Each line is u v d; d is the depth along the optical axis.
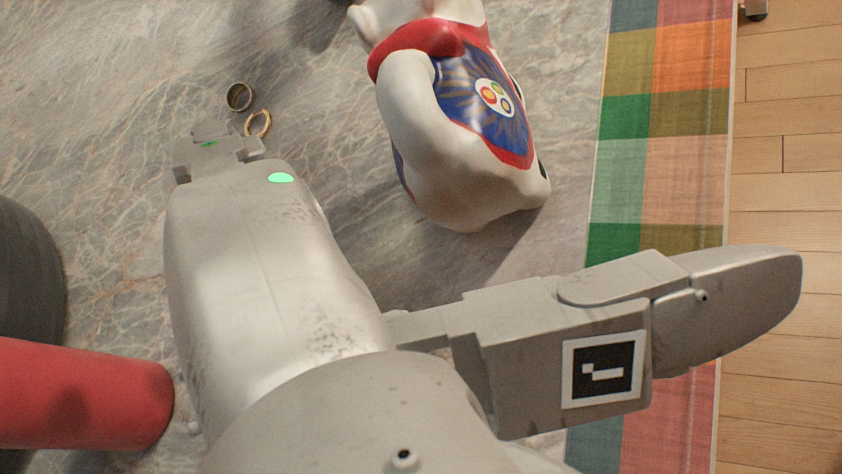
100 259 0.440
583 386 0.130
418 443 0.080
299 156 0.375
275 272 0.120
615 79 0.292
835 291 0.894
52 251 0.446
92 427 0.322
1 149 0.560
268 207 0.135
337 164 0.358
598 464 0.247
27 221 0.447
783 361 0.901
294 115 0.387
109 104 0.494
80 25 0.556
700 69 0.274
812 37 1.012
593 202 0.280
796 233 0.941
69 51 0.552
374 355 0.100
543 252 0.283
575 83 0.300
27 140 0.541
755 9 1.032
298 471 0.080
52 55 0.565
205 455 0.342
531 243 0.287
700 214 0.256
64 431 0.310
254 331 0.112
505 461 0.080
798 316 0.908
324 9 0.403
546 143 0.298
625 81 0.289
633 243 0.266
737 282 0.136
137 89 0.480
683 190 0.262
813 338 0.891
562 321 0.126
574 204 0.283
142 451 0.366
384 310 0.314
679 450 0.235
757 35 1.056
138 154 0.455
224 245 0.125
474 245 0.301
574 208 0.282
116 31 0.522
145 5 0.512
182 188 0.151
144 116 0.465
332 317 0.115
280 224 0.130
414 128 0.216
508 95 0.258
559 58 0.309
